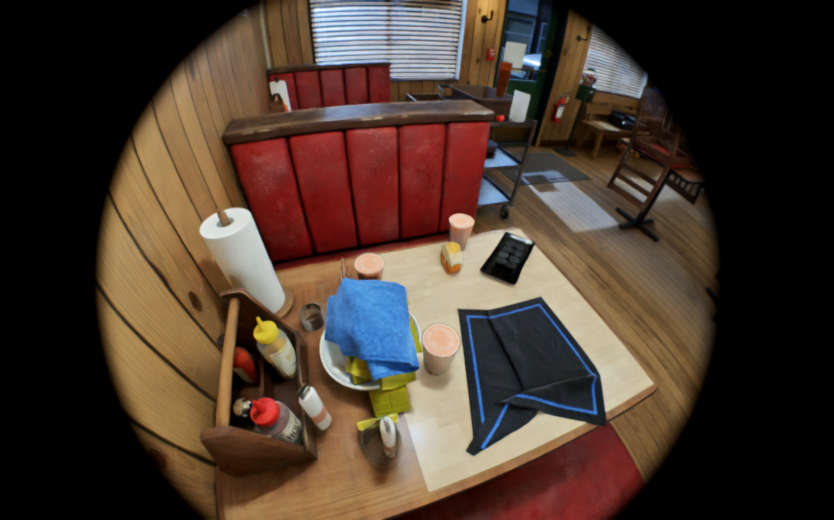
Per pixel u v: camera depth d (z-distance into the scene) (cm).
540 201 275.4
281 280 86.7
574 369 67.6
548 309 81.2
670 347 157.0
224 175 92.9
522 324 77.2
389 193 128.5
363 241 141.0
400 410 58.9
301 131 100.7
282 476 50.0
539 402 60.4
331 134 105.1
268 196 111.9
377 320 54.8
